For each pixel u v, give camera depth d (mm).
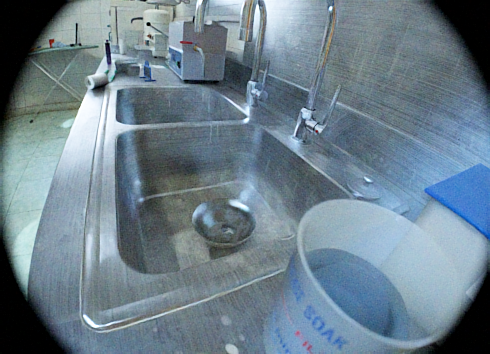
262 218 583
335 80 555
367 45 458
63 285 188
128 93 775
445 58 330
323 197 445
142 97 807
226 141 615
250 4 325
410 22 366
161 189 596
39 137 2097
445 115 352
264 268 239
